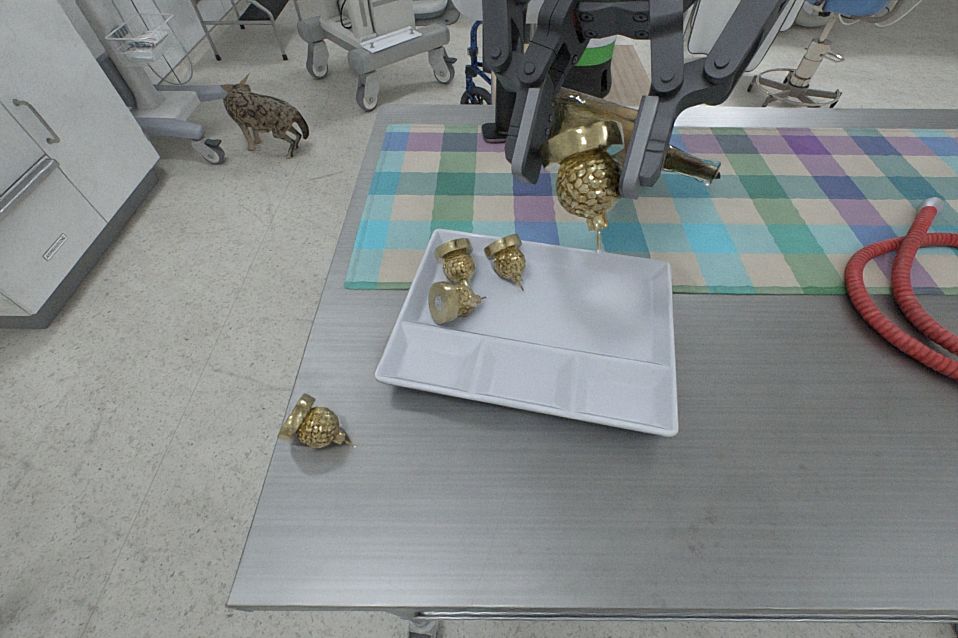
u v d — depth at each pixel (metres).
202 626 1.014
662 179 0.556
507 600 0.284
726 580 0.292
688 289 0.445
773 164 0.578
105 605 1.037
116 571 1.079
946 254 0.478
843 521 0.314
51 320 1.532
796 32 3.105
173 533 1.131
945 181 0.558
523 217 0.510
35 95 1.414
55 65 1.478
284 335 1.507
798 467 0.338
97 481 1.208
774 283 0.451
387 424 0.356
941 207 0.494
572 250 0.441
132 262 1.710
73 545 1.113
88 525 1.141
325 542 0.304
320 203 1.933
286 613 1.030
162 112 2.030
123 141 1.755
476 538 0.306
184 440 1.280
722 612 0.302
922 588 0.290
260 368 1.428
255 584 0.289
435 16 3.213
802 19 3.088
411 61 2.785
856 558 0.300
